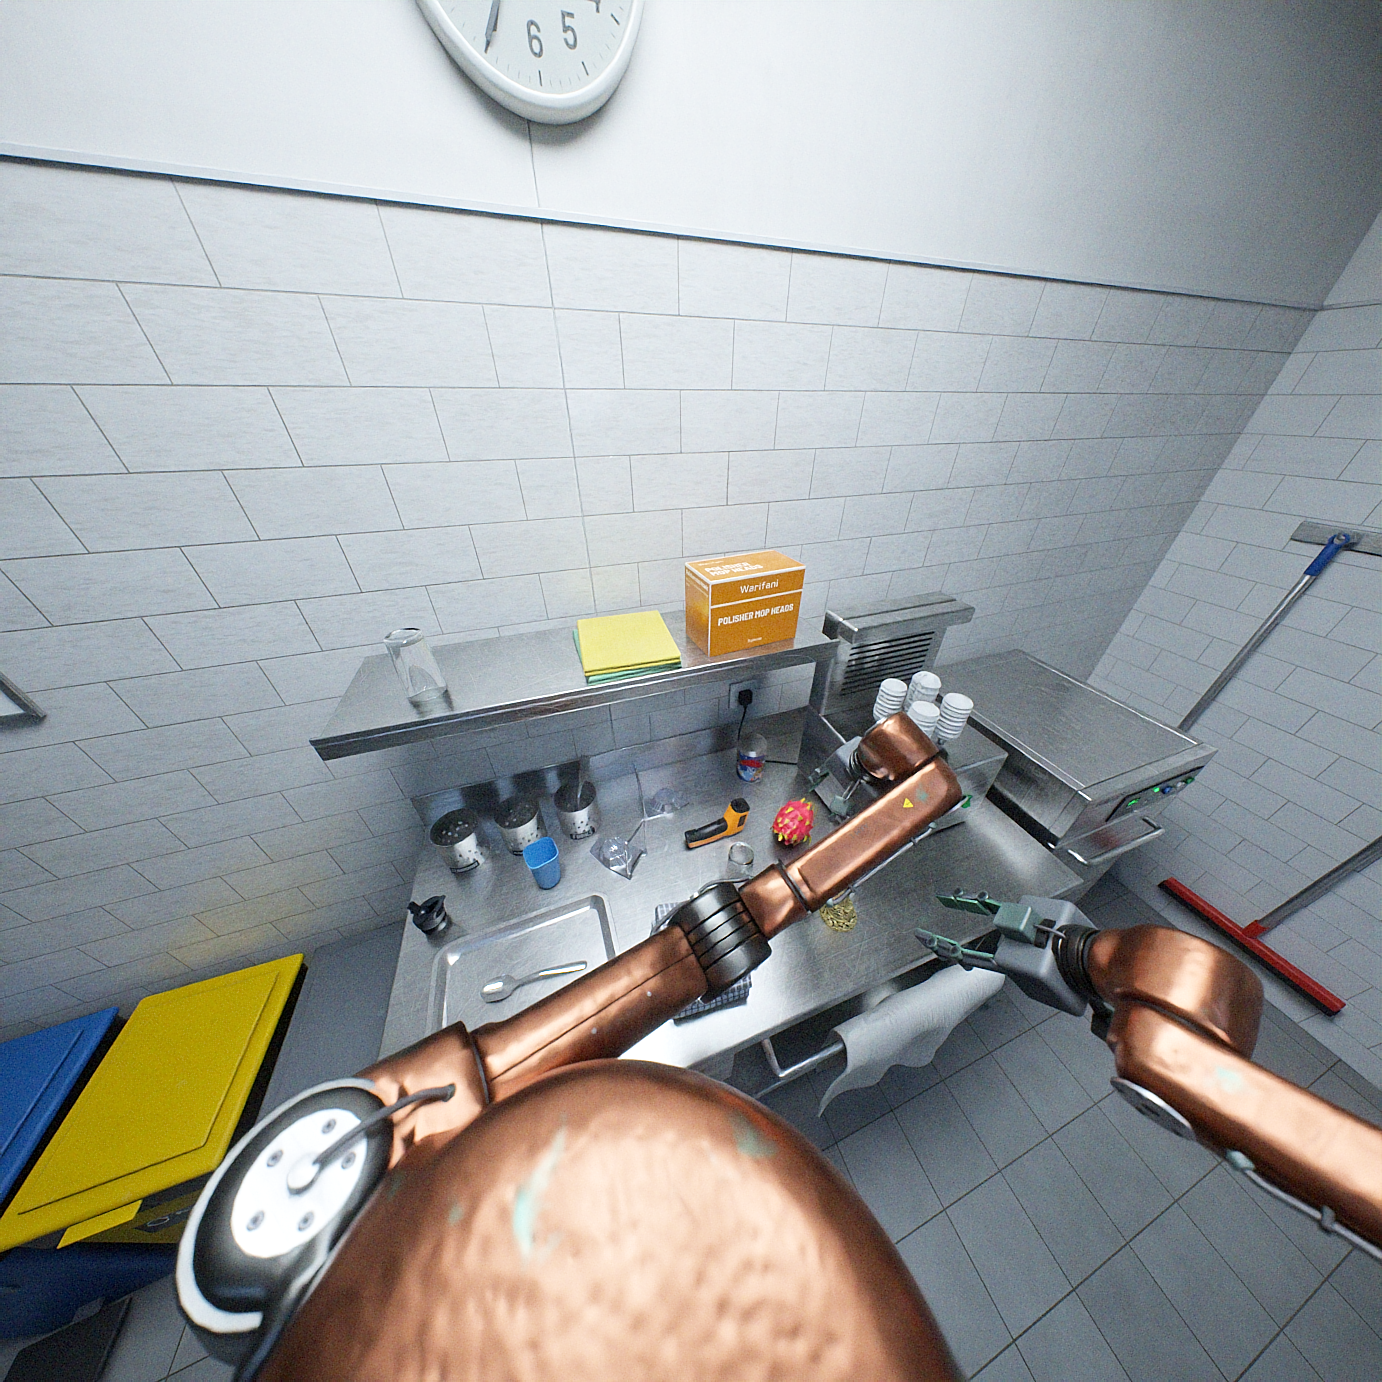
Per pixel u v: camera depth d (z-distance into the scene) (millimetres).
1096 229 850
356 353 594
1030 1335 972
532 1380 191
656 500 836
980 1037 1425
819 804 1113
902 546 1108
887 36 607
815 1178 250
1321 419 1197
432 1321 203
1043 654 1620
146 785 794
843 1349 199
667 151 593
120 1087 863
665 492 834
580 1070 297
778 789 1155
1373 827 1240
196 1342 962
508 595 836
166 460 586
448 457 690
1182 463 1312
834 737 998
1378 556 1154
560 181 574
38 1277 825
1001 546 1233
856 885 530
